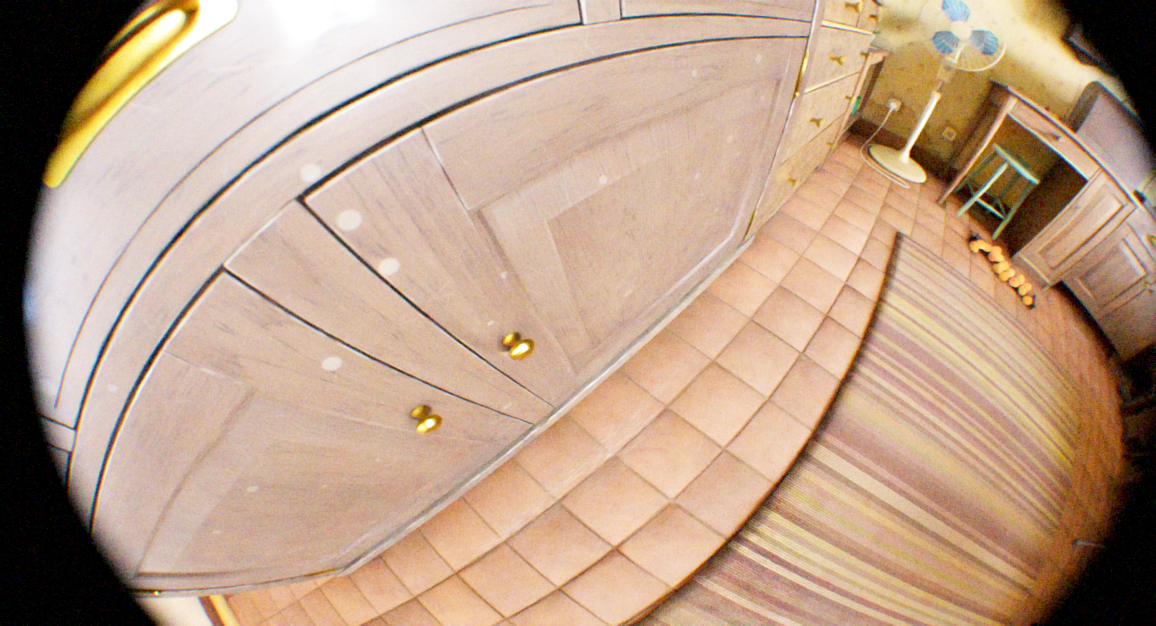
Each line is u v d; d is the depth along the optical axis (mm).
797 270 844
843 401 621
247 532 142
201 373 86
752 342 739
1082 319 522
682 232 433
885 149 1193
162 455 64
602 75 162
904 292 760
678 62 191
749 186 524
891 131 1191
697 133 287
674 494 566
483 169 161
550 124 168
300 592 366
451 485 465
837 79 560
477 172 159
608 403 690
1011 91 355
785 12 209
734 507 534
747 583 424
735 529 506
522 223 220
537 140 171
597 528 537
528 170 184
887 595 315
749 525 502
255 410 131
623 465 612
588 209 256
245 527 139
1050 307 617
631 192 282
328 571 317
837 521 468
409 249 160
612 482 592
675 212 375
